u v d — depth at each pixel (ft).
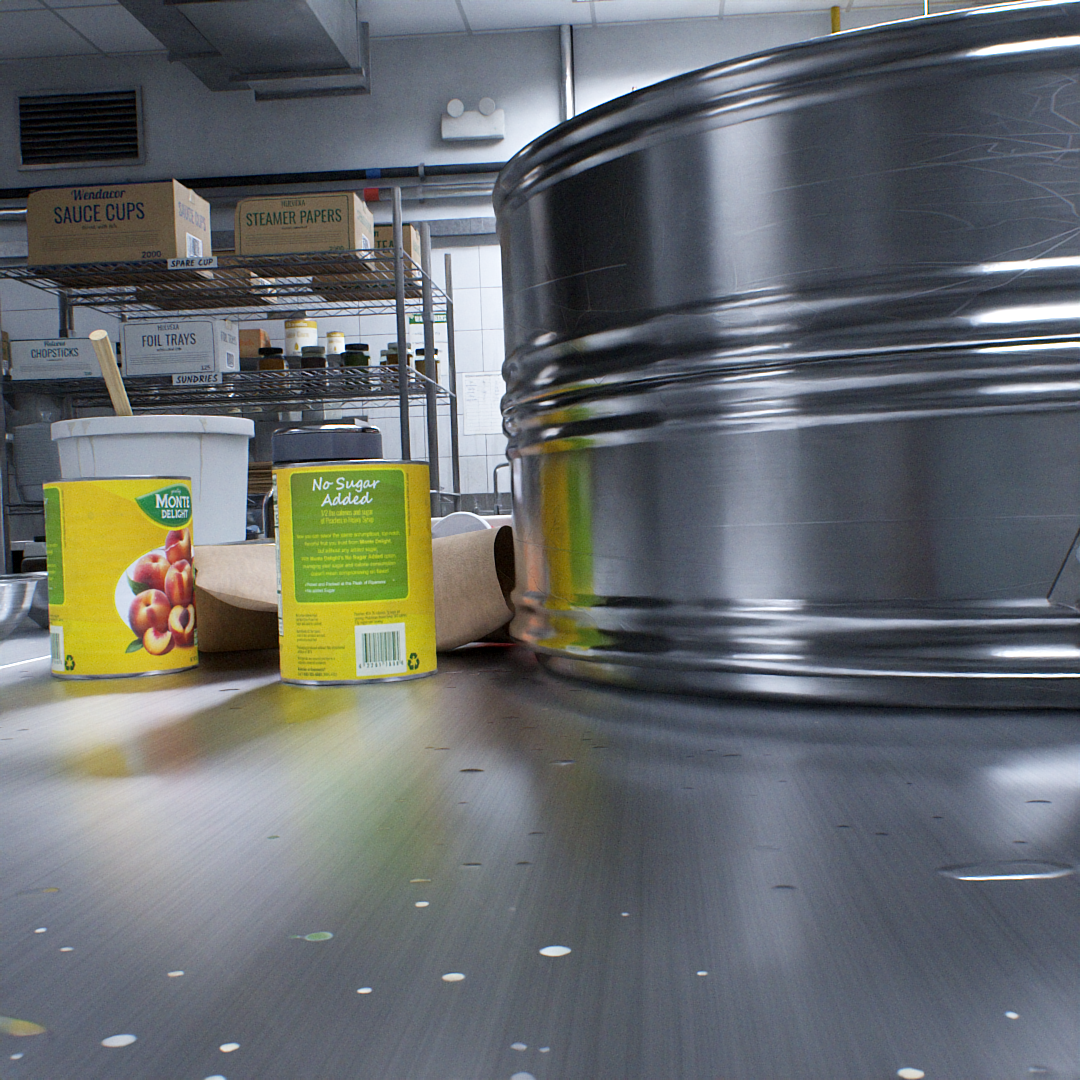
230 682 2.204
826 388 1.631
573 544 1.959
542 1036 0.638
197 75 21.313
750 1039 0.625
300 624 2.131
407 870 0.956
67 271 13.266
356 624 2.109
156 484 2.369
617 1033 0.638
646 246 1.791
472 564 2.488
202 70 21.092
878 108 1.588
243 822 1.134
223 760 1.448
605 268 1.856
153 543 2.364
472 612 2.458
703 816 1.092
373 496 2.113
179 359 13.045
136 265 13.150
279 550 2.168
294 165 22.311
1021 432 1.545
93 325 22.598
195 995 0.713
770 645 1.687
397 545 2.134
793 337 1.643
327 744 1.530
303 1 17.440
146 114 22.446
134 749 1.546
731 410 1.704
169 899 0.903
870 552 1.615
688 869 0.930
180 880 0.951
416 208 22.201
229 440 4.800
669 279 1.764
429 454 14.266
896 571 1.602
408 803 1.187
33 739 1.653
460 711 1.760
